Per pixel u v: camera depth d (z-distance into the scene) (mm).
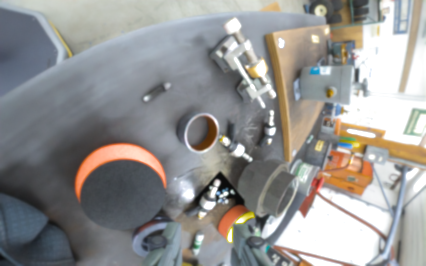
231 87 191
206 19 145
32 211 60
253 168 240
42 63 330
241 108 212
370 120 3002
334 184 4293
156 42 119
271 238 413
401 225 2181
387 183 3086
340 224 3242
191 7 897
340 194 4021
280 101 275
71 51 477
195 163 179
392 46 1803
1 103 50
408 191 2539
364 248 2366
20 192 63
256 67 155
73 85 83
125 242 132
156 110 136
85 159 99
